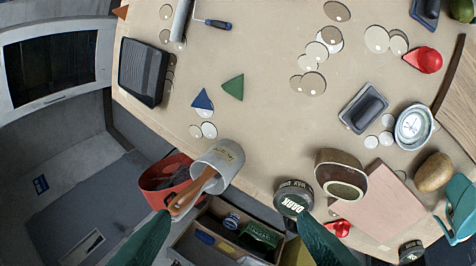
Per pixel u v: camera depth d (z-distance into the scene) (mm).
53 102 915
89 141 1962
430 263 544
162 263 1262
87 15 1082
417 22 151
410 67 194
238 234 1781
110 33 1149
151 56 404
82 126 1808
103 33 1080
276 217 1704
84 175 1552
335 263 62
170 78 412
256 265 1360
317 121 312
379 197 287
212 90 377
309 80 288
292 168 376
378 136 269
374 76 234
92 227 1172
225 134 412
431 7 104
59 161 1449
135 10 366
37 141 1123
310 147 339
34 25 426
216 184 387
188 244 1547
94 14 1164
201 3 298
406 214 266
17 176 844
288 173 386
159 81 398
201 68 365
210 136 434
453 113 157
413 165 248
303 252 1426
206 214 1946
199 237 1492
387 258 361
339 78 264
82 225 1118
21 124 838
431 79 177
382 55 212
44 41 766
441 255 485
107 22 1045
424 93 195
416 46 172
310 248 92
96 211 1329
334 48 246
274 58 297
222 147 375
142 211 1624
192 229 1576
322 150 320
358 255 1487
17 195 732
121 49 400
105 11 1267
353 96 265
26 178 954
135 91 462
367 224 323
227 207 1796
